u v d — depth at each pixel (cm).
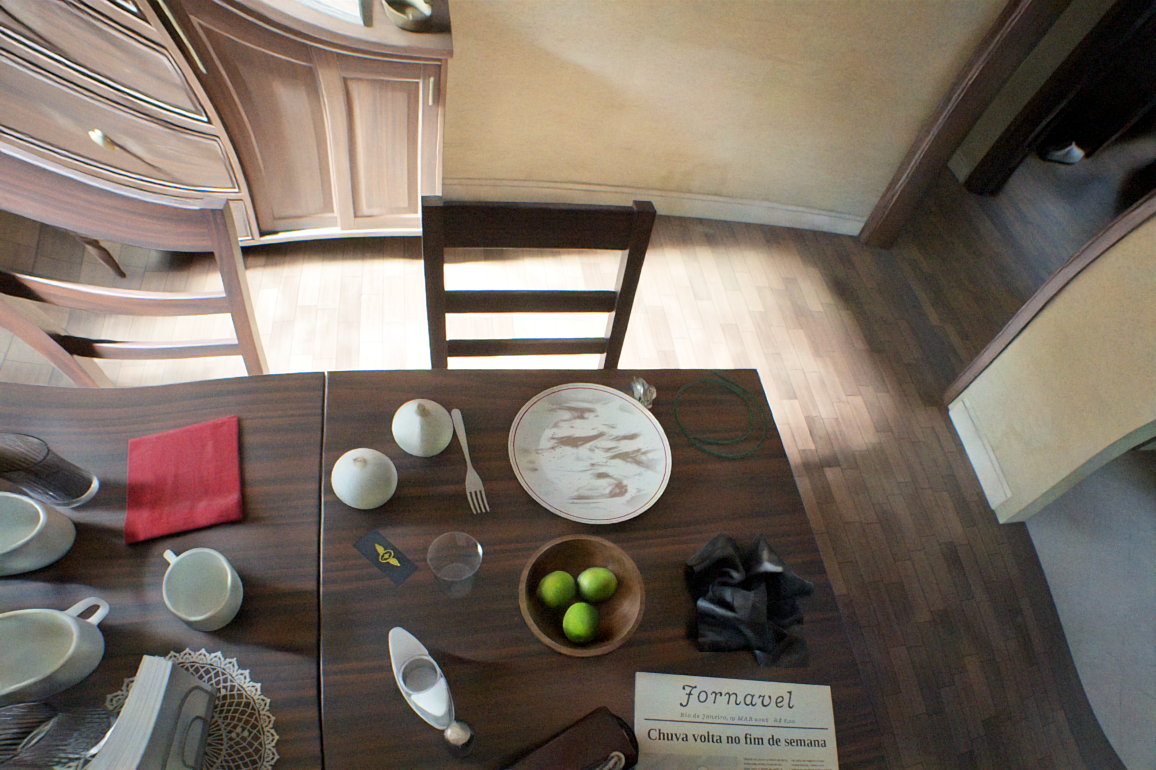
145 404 84.1
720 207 248.9
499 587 84.2
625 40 177.0
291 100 145.4
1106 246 161.1
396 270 204.5
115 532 75.1
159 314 97.6
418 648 71.5
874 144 226.8
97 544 73.8
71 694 66.1
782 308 237.8
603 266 226.4
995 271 297.6
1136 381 156.7
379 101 148.9
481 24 165.1
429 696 69.2
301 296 191.7
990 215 330.1
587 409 100.0
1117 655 200.9
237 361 176.2
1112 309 161.2
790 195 249.5
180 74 138.8
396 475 83.2
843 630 92.9
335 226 186.4
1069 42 292.2
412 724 74.2
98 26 135.4
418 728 74.2
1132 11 281.3
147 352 103.8
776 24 178.4
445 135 198.9
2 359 160.5
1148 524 237.5
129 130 147.3
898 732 169.3
